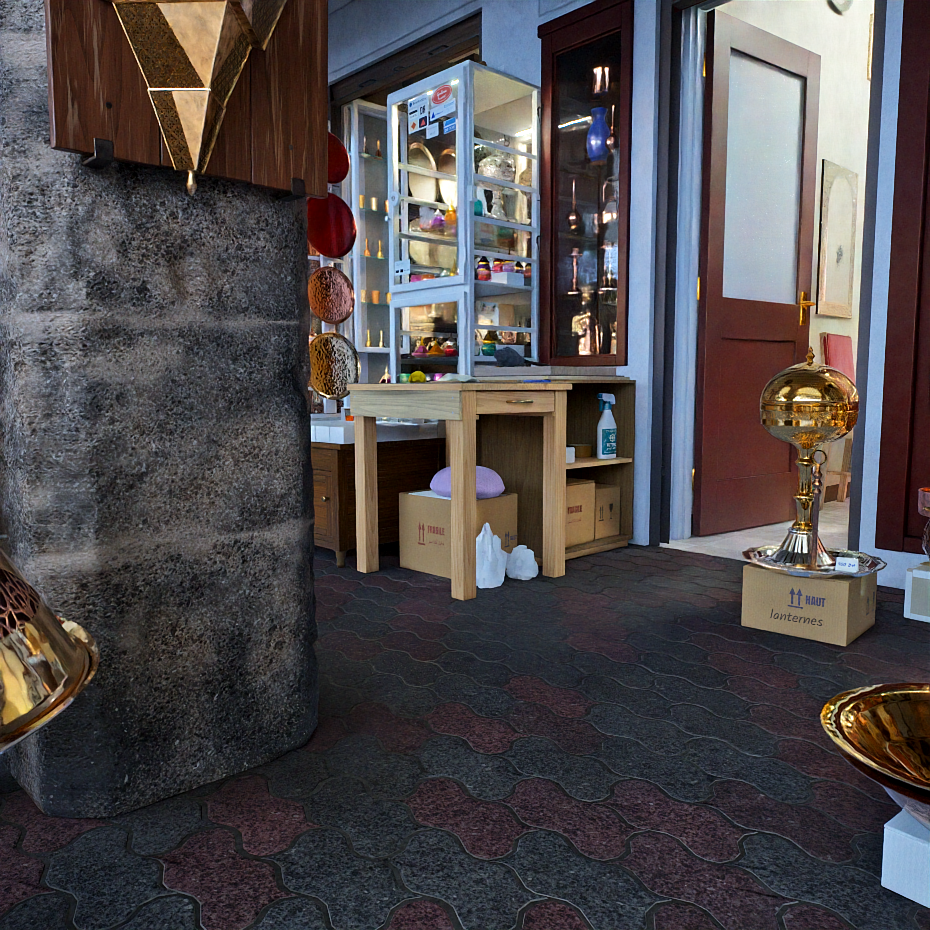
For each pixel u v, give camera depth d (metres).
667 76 3.049
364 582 2.659
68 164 1.102
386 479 2.970
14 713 0.609
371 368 5.057
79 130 1.061
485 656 1.925
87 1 1.049
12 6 1.089
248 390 1.306
